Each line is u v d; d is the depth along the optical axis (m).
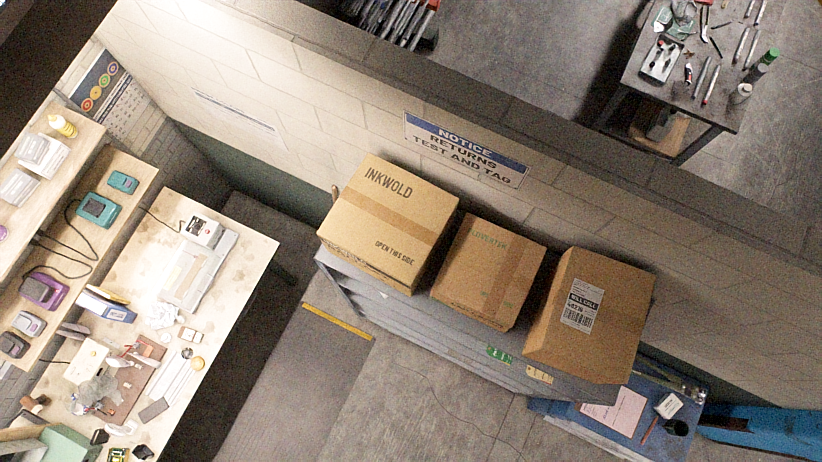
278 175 3.090
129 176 2.569
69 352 2.984
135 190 2.601
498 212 2.017
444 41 4.513
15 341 2.373
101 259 2.522
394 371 3.841
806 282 1.439
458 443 3.723
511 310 1.870
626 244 1.749
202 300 3.060
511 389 3.728
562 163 1.463
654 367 2.894
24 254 2.495
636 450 2.817
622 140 4.297
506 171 1.664
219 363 3.848
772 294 1.594
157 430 2.885
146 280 3.087
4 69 1.163
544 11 4.591
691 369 2.779
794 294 1.531
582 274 1.799
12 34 1.174
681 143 4.294
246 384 3.813
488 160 1.652
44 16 1.196
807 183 4.215
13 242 2.103
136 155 2.884
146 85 2.656
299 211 3.769
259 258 3.123
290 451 3.692
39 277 2.439
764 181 4.217
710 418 3.209
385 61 1.534
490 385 3.821
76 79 2.333
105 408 2.895
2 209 2.136
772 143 4.298
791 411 2.586
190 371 2.961
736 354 2.237
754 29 3.546
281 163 2.818
